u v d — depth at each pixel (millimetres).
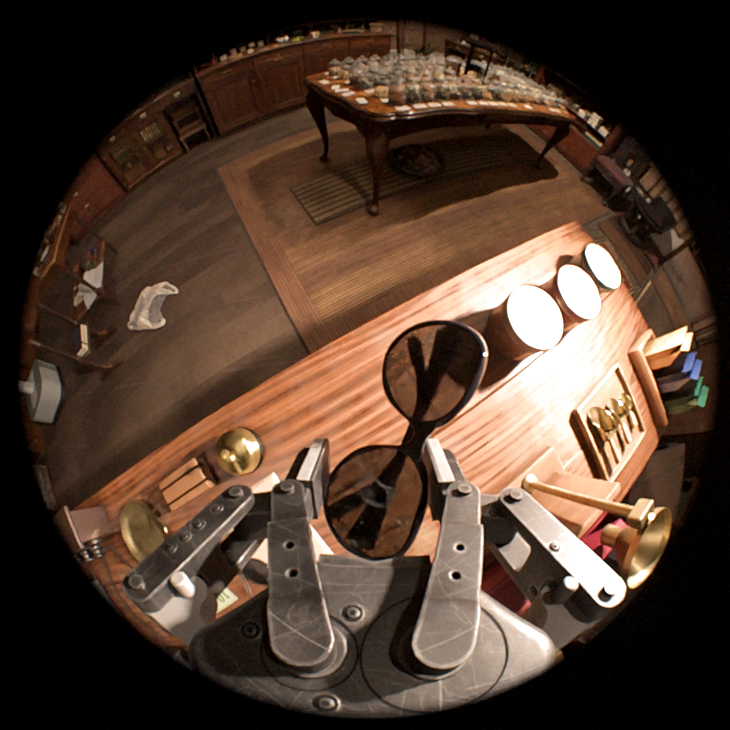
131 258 1543
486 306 483
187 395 1330
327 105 1084
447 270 1531
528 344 380
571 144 1793
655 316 1570
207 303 1456
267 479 404
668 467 659
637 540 143
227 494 79
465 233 1605
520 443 427
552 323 390
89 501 361
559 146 1955
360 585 51
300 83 1668
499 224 1642
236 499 77
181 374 1355
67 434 1210
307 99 1154
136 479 388
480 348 125
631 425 423
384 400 439
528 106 1026
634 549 139
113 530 353
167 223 1613
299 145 1805
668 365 398
